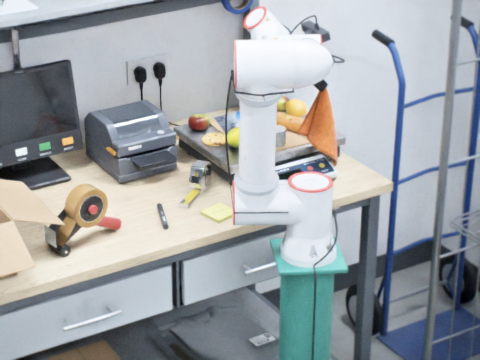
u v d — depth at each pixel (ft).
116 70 12.152
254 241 10.686
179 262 10.690
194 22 12.417
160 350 12.704
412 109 14.452
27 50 11.565
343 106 13.875
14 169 11.433
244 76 8.817
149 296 10.306
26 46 11.544
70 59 11.839
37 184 11.167
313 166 11.202
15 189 10.273
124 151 11.111
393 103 14.258
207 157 11.307
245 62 8.788
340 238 14.631
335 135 11.097
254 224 9.743
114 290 10.090
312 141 11.130
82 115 12.143
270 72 8.795
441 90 14.582
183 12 12.304
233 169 10.968
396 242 15.159
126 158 11.156
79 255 9.984
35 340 9.865
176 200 10.905
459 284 14.221
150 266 10.213
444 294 14.785
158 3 11.983
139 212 10.697
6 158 11.037
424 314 14.367
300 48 8.808
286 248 9.836
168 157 11.186
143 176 11.325
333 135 11.061
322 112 11.009
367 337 11.907
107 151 11.322
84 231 10.382
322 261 9.751
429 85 14.449
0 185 10.256
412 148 14.693
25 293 9.524
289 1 12.935
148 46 12.241
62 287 9.828
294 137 11.496
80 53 11.871
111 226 10.289
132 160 11.141
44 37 11.607
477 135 13.409
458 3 9.934
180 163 11.659
